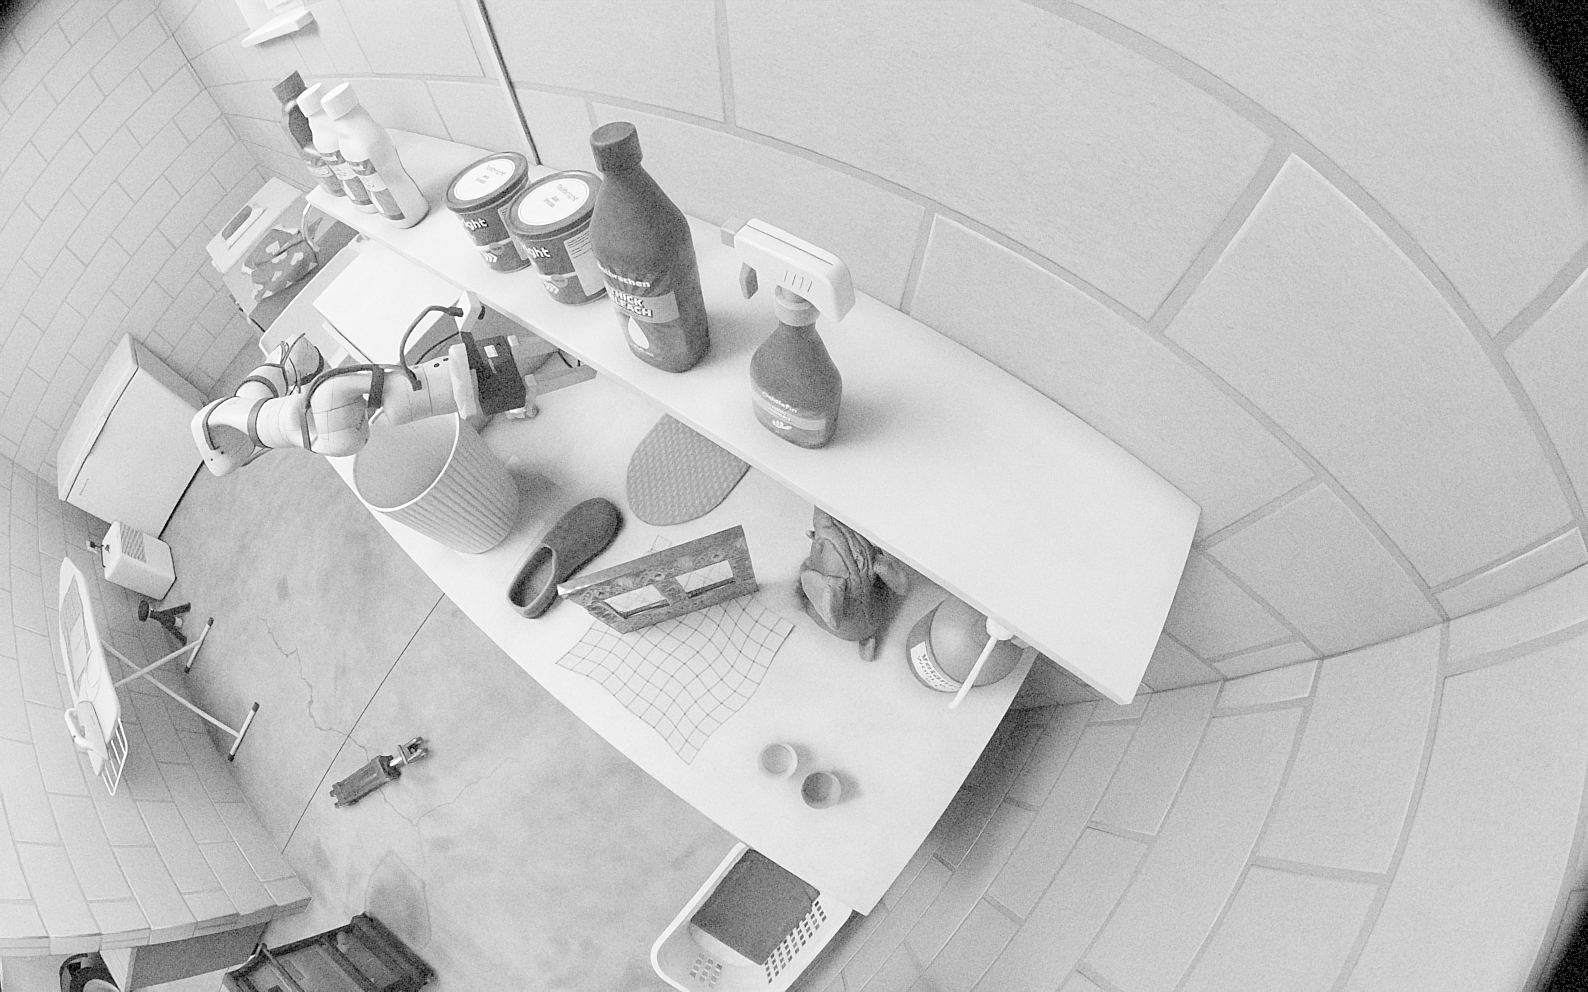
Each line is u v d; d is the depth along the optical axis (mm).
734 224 350
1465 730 199
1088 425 537
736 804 896
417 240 686
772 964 1415
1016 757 1369
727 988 1349
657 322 489
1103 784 882
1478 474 190
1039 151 333
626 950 1517
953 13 271
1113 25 211
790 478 526
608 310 606
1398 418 244
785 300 374
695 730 942
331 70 739
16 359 962
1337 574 400
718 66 426
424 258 668
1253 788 495
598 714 955
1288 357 305
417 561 1064
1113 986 472
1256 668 625
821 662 976
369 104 807
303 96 490
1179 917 465
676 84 471
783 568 1036
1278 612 516
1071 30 233
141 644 1667
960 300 524
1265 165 214
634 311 484
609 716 953
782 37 363
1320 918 260
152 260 1638
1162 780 712
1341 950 207
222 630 1926
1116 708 1022
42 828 478
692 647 992
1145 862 613
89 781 831
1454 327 158
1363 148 145
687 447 1116
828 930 1323
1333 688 441
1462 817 155
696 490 1085
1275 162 207
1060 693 1265
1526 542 156
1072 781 1003
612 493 1099
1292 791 421
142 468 1833
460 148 775
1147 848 633
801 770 913
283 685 1840
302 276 1625
